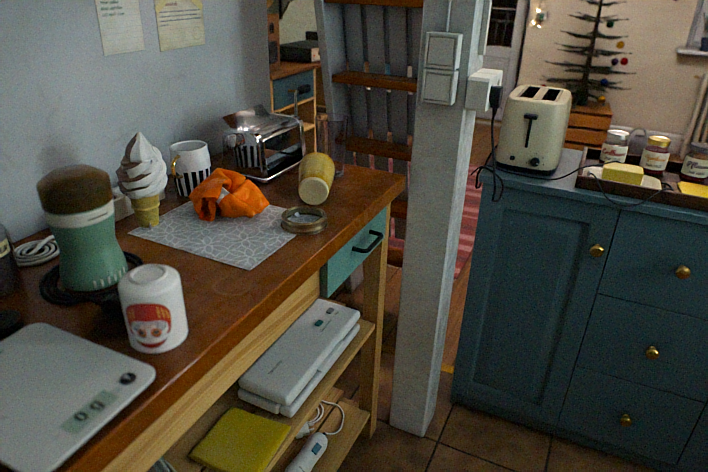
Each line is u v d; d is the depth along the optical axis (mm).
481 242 1444
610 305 1351
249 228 964
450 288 1457
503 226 1403
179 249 888
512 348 1542
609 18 4251
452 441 1614
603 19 4274
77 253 738
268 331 877
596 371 1451
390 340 2057
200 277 810
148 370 594
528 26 4554
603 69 4078
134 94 1068
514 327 1509
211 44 1242
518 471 1520
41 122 895
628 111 4474
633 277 1294
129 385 571
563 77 4598
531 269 1411
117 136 1053
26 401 543
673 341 1314
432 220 1290
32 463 474
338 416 1541
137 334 634
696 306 1253
